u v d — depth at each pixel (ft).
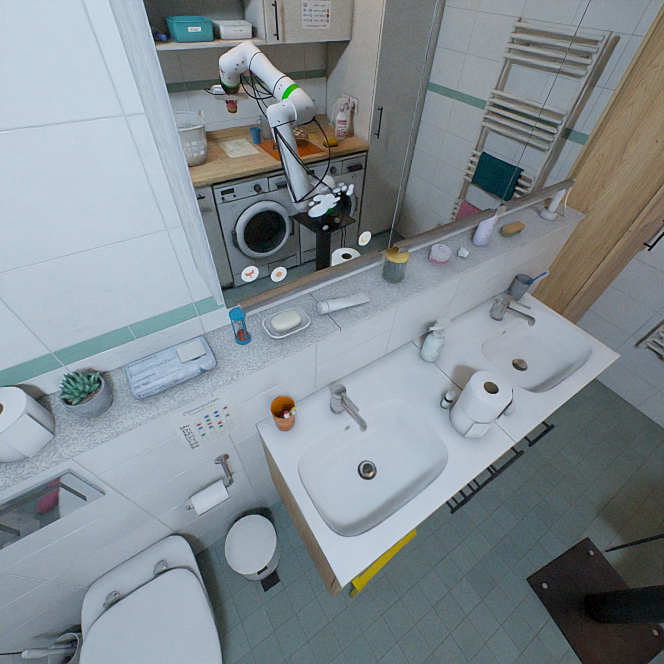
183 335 2.846
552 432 6.514
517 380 4.383
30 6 1.330
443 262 3.723
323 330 3.034
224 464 3.393
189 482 3.420
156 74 1.317
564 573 4.961
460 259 3.854
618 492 5.810
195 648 3.206
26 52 1.400
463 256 3.857
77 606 3.856
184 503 3.664
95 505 2.786
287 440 3.279
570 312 5.885
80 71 1.520
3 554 2.543
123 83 1.625
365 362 3.888
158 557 3.803
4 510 2.201
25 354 2.211
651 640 4.500
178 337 2.830
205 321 2.880
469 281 4.029
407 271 3.664
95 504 2.777
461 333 4.329
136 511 3.213
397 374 3.858
